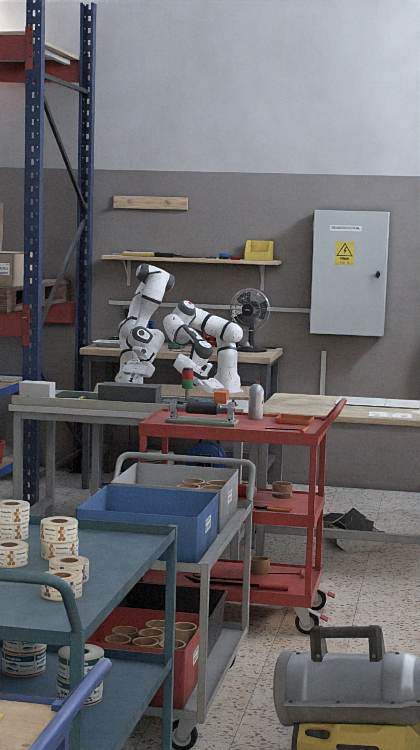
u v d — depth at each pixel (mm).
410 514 7327
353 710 3797
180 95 7936
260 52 7807
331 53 7724
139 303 6758
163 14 7896
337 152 7788
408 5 7601
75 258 8197
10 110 8164
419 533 6877
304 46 7750
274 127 7845
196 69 7897
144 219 8077
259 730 4139
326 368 7962
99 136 8069
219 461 4763
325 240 7686
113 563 3018
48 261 8235
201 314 6720
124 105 8014
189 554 3859
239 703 4367
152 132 7999
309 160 7827
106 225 8130
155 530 3309
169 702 3338
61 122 8107
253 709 4317
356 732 3805
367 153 7753
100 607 2673
